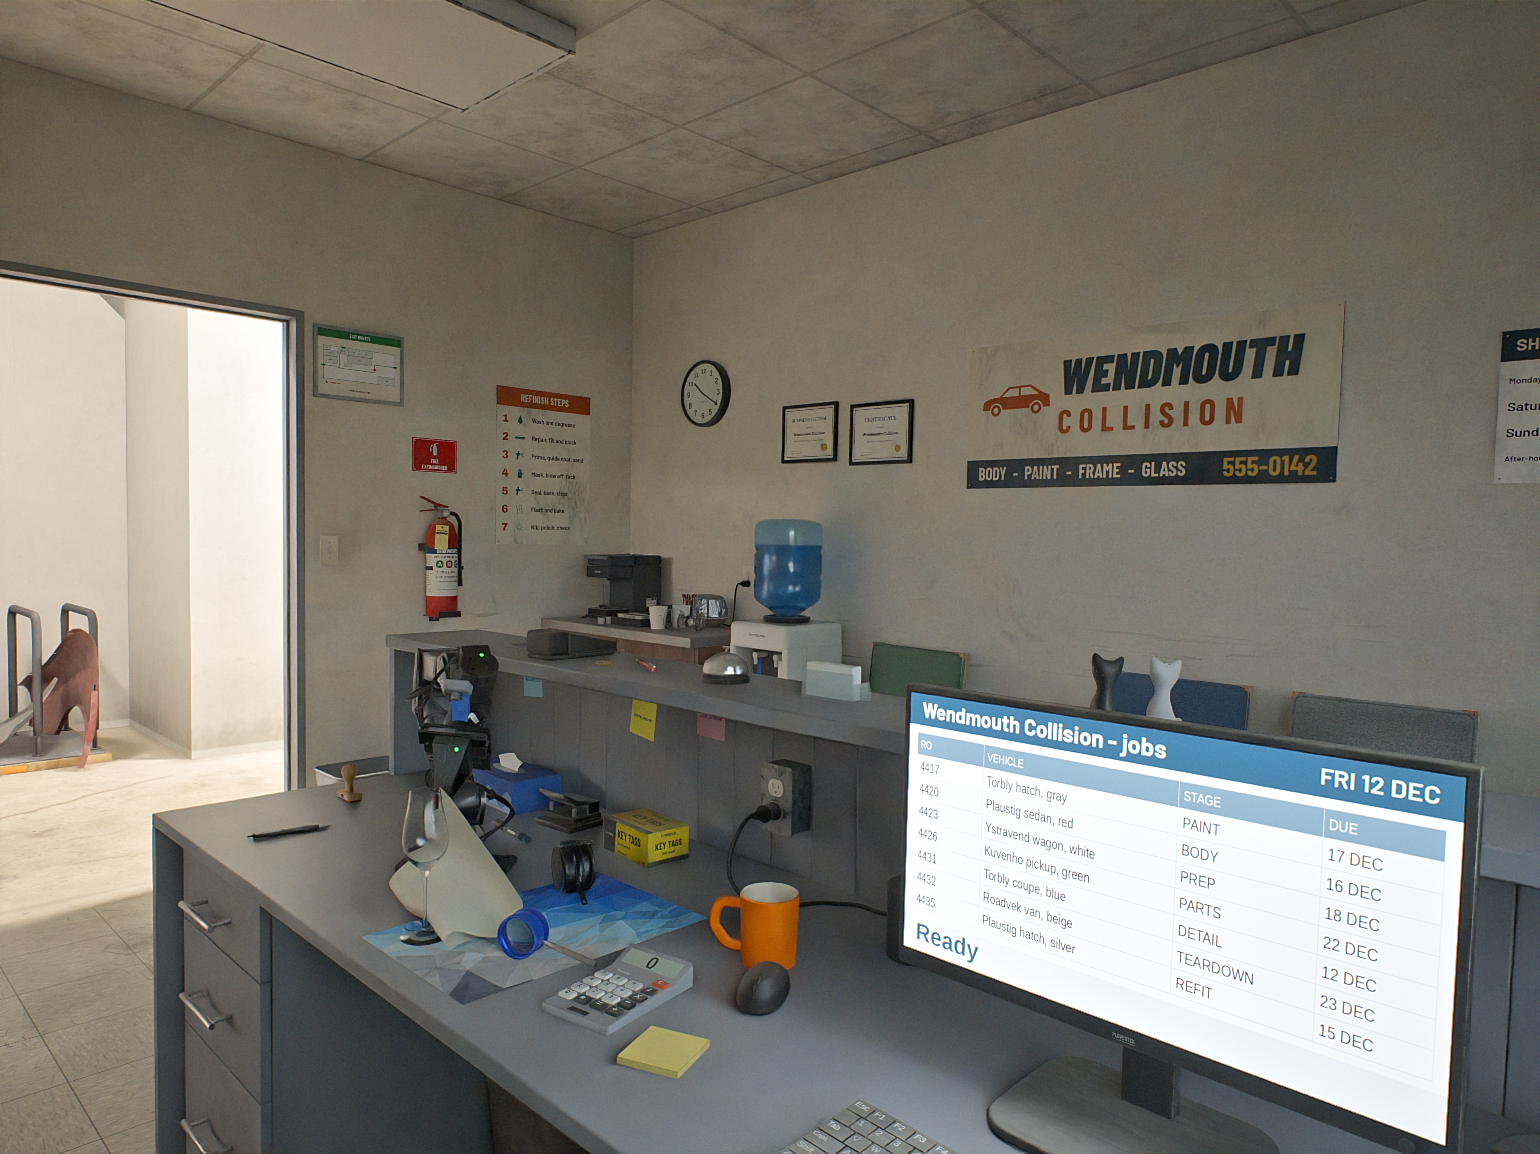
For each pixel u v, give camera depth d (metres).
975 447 3.576
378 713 4.096
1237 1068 0.888
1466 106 2.556
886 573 3.876
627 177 4.049
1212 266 3.001
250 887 1.619
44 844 4.055
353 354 3.938
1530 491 2.483
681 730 1.925
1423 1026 0.789
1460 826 0.769
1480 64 2.534
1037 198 3.395
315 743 3.919
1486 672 2.554
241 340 5.619
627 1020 1.185
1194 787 0.908
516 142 3.705
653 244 4.802
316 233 3.821
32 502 5.986
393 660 2.324
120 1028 2.605
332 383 3.886
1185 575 3.078
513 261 4.434
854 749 1.628
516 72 2.968
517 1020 1.191
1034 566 3.434
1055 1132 0.970
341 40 2.795
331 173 3.850
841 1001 1.258
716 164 3.884
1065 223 3.326
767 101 3.306
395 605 4.124
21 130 3.159
